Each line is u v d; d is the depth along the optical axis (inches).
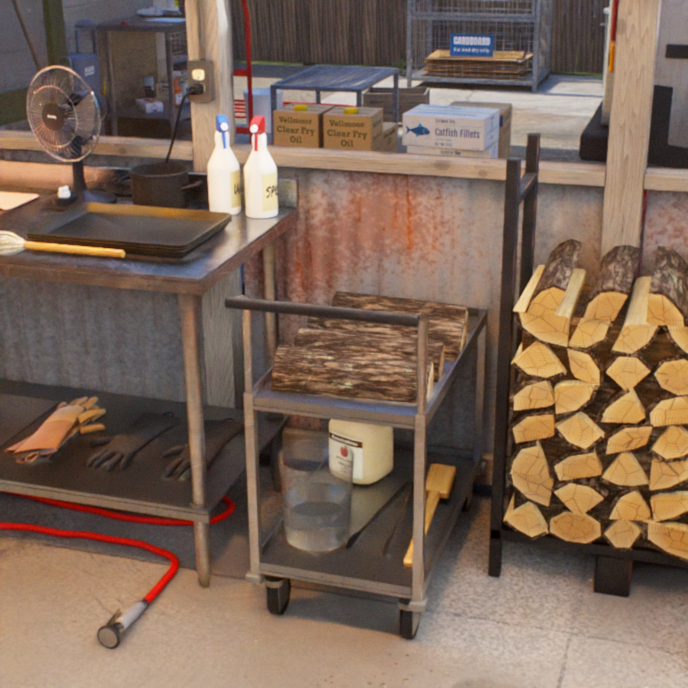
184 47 498.97
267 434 135.72
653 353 111.38
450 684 108.41
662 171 122.76
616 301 109.11
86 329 153.12
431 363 109.04
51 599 121.86
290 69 477.46
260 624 117.46
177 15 339.52
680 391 110.66
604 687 107.85
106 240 114.59
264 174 125.40
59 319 153.66
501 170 125.78
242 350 146.93
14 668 111.09
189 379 114.53
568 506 118.35
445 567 127.06
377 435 128.53
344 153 132.18
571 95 413.13
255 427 109.23
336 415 105.90
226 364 144.75
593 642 114.28
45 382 158.10
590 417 115.61
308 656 112.51
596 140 246.65
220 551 130.45
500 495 121.47
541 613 118.90
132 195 130.70
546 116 375.97
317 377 110.12
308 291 141.58
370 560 116.02
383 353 114.12
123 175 136.53
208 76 130.40
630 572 120.26
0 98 172.94
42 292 153.12
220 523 136.21
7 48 284.75
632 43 117.22
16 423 138.61
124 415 140.90
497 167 125.80
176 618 118.53
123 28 317.35
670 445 112.82
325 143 223.93
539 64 457.16
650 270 128.36
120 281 110.38
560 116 375.80
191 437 116.90
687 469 113.32
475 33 460.36
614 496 117.59
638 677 109.18
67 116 128.18
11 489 125.84
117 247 114.83
